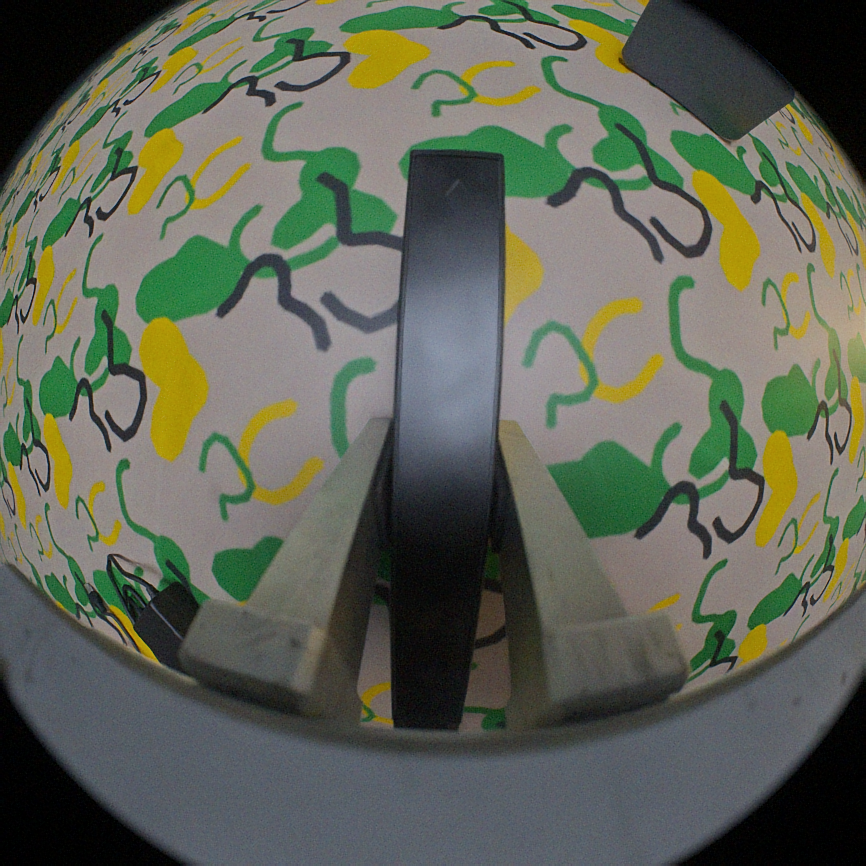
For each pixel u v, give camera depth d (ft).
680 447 0.431
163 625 0.410
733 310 0.399
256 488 0.461
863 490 0.417
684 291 0.401
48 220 0.403
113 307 0.434
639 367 0.420
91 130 0.359
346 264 0.418
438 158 0.213
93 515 0.492
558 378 0.427
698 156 0.359
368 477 0.238
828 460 0.417
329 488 0.225
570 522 0.192
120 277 0.426
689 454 0.432
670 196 0.380
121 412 0.458
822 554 0.446
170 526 0.479
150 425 0.458
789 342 0.395
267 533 0.470
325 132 0.388
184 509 0.473
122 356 0.445
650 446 0.433
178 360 0.442
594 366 0.423
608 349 0.419
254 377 0.441
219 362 0.440
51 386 0.461
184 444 0.458
